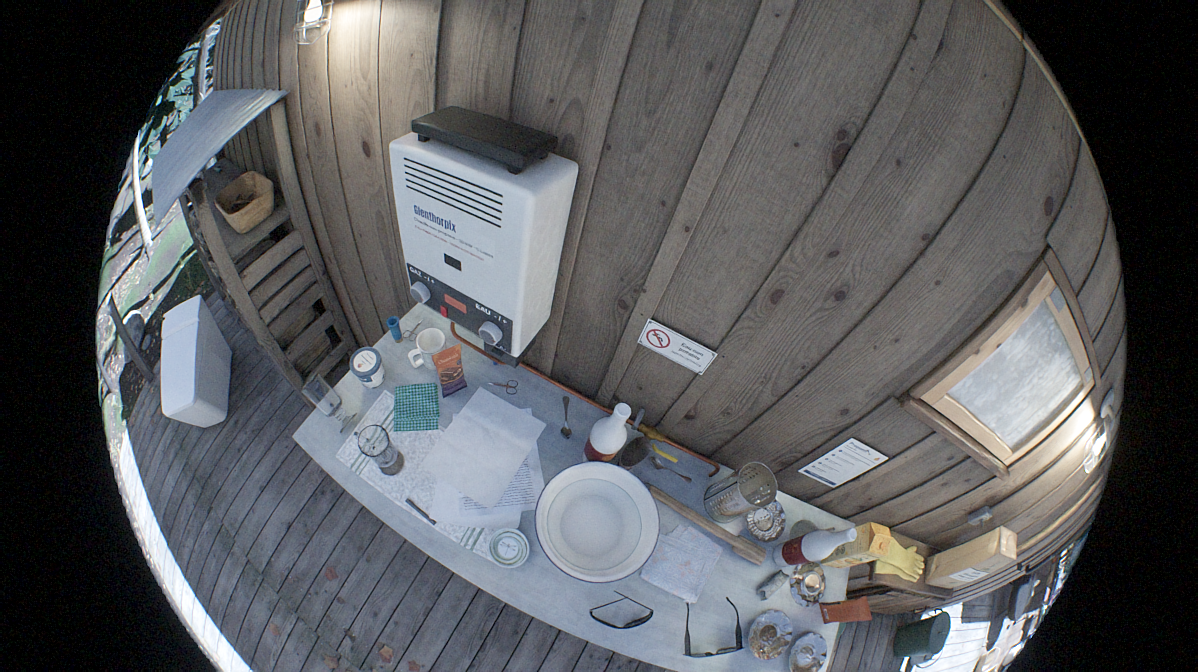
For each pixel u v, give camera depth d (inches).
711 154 18.88
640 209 23.64
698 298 26.63
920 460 26.89
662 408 37.67
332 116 27.68
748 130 17.31
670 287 27.03
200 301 45.84
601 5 14.99
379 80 23.00
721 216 21.61
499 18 17.05
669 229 23.43
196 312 44.25
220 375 53.05
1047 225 9.73
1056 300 11.29
